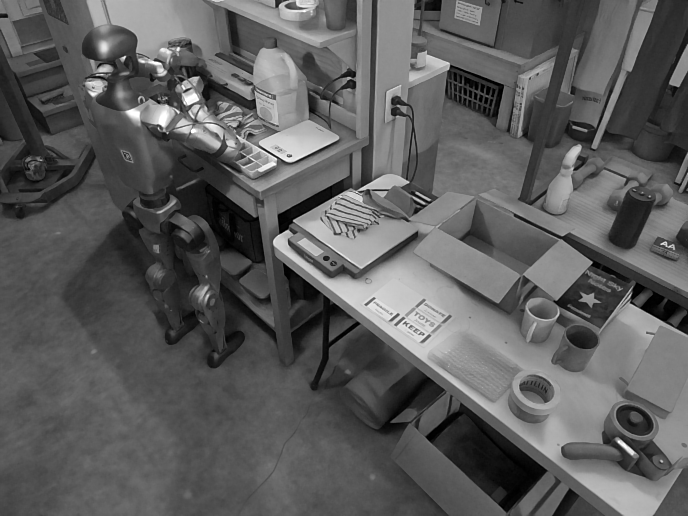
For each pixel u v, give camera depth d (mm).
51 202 3068
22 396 2137
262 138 1816
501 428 1231
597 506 1111
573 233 1568
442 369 1322
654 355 1268
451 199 1606
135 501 1831
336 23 1551
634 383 1226
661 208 1650
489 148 3448
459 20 3524
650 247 1521
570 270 1382
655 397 1200
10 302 2506
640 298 1763
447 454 1855
